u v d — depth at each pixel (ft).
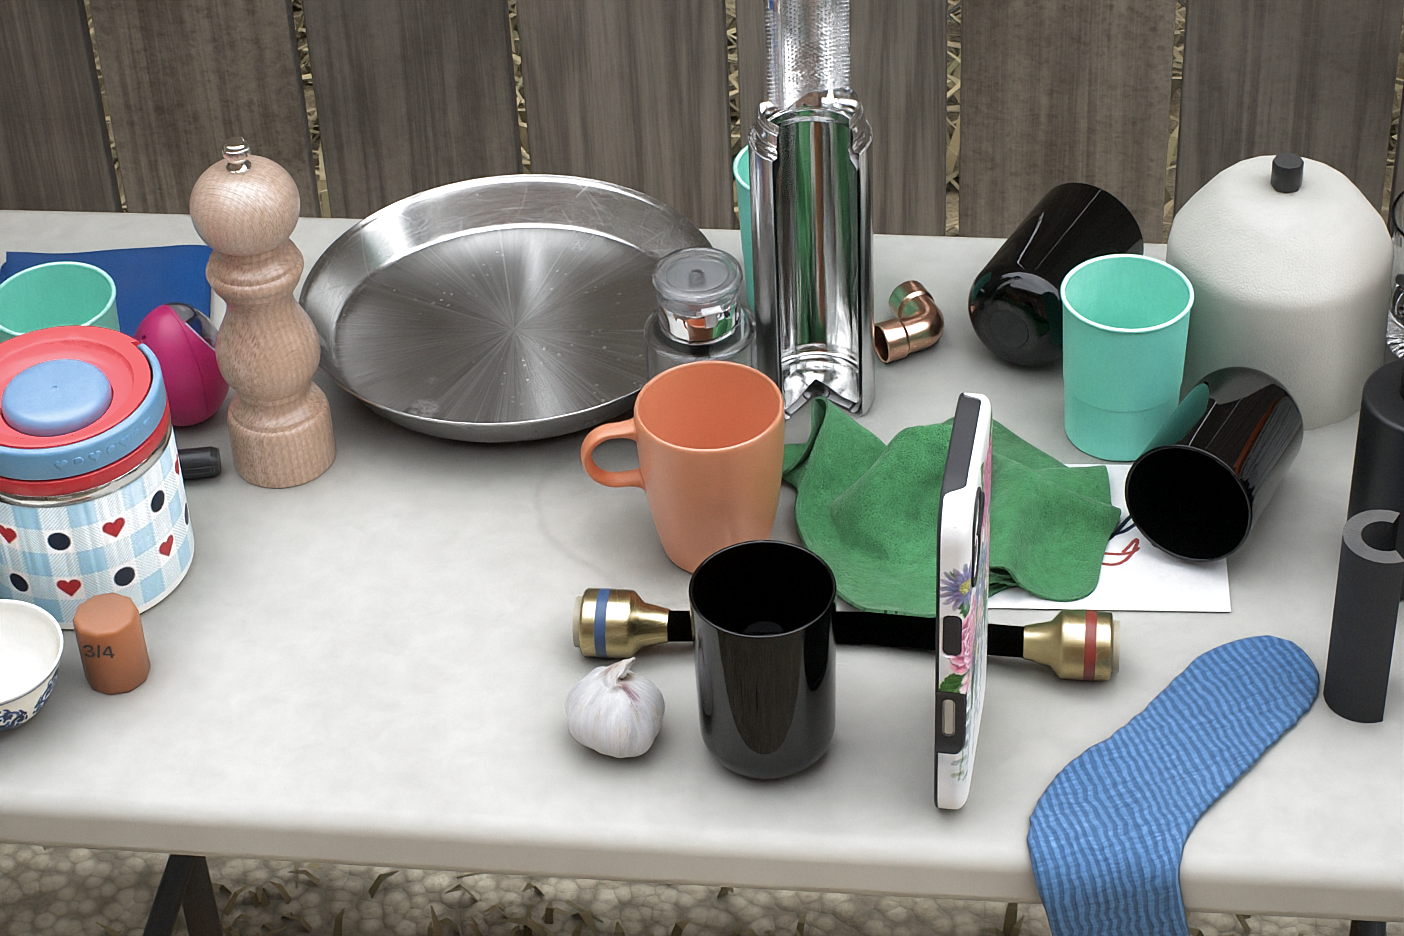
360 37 6.580
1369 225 5.648
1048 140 6.532
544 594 5.475
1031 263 5.821
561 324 6.055
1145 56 6.372
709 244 6.094
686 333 5.501
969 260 6.239
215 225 5.376
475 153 6.739
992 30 6.376
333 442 5.792
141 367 5.368
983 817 4.992
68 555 5.330
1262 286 5.583
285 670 5.344
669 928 8.087
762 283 5.654
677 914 8.125
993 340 5.895
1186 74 6.391
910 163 6.613
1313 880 4.879
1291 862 4.887
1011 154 6.566
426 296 6.151
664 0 6.427
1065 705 5.192
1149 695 5.202
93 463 5.228
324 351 5.962
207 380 5.804
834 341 5.934
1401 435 5.146
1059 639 5.171
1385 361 5.914
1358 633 5.010
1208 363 5.728
